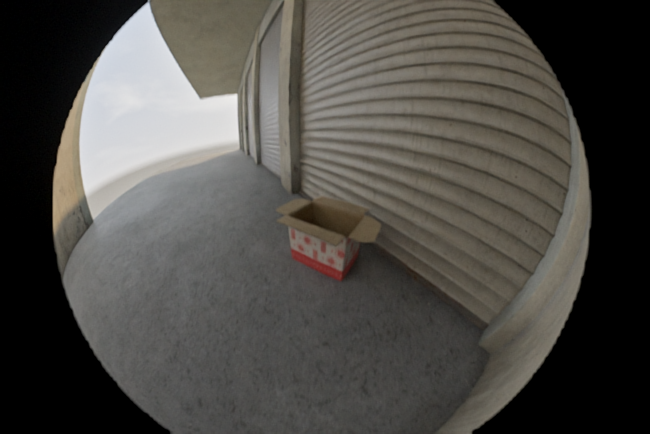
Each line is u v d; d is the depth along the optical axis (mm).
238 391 220
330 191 1158
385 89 568
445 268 522
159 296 441
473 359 218
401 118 559
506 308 237
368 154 780
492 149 283
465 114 331
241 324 454
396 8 271
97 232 610
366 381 284
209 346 337
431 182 530
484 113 270
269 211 1279
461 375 187
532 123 120
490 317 302
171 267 626
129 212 1166
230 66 3433
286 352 382
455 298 466
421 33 288
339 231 830
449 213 486
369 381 283
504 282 278
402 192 665
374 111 662
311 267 750
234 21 1344
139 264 557
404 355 344
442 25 196
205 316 444
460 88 304
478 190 363
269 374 302
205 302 503
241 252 824
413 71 421
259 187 1828
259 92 2489
